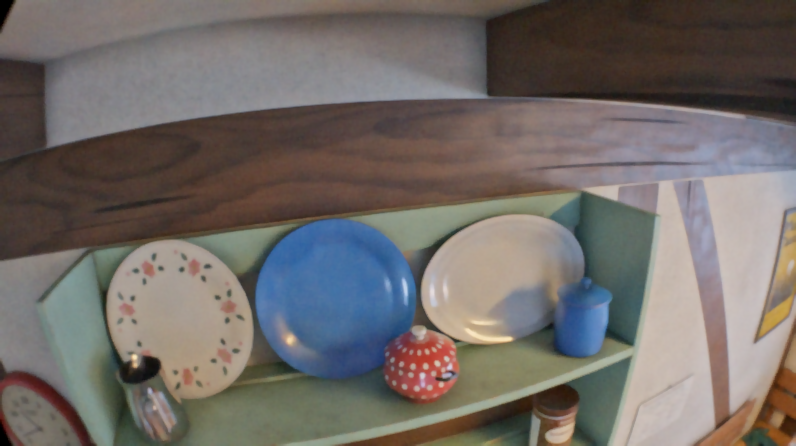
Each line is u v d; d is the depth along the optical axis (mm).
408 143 697
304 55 597
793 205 1366
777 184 1249
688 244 1063
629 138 876
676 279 1079
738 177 1106
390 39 640
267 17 550
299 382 650
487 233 768
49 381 516
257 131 599
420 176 719
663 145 926
